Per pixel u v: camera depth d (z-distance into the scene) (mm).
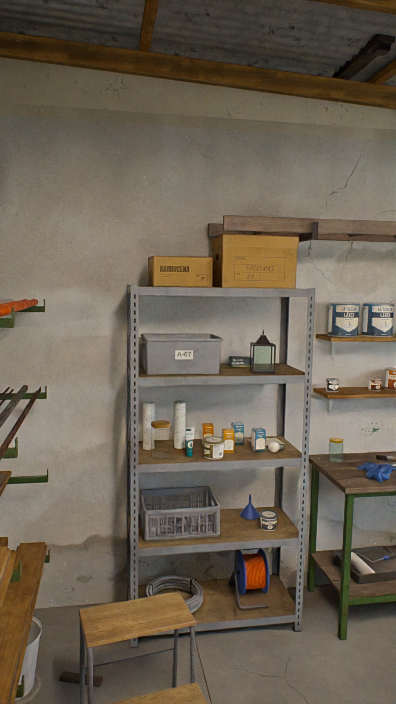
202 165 2964
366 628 2979
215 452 2766
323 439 3287
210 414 3146
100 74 2819
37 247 2872
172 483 3159
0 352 2905
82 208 2886
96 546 3128
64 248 2895
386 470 2992
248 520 3075
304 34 2495
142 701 2107
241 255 2691
